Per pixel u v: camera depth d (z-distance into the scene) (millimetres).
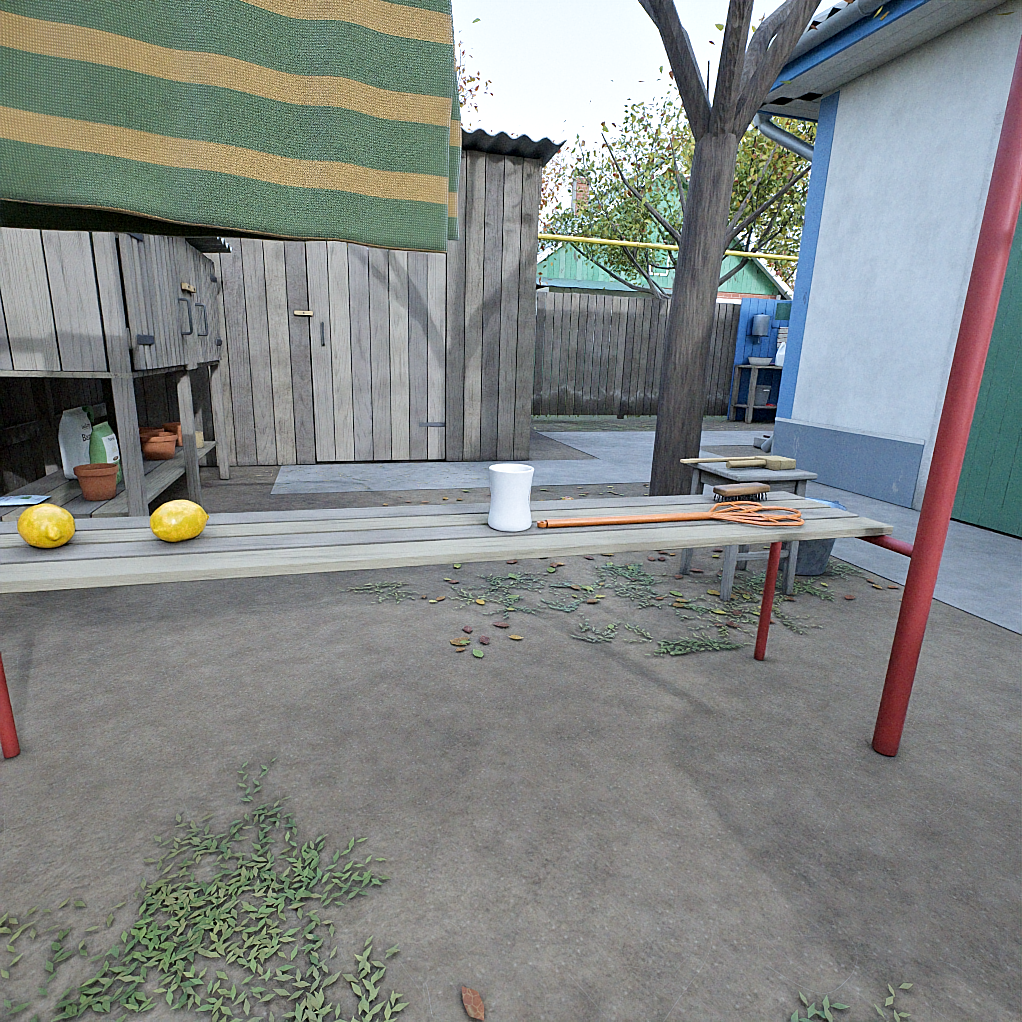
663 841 1065
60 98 646
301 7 689
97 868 974
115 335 1928
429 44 723
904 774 1260
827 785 1220
